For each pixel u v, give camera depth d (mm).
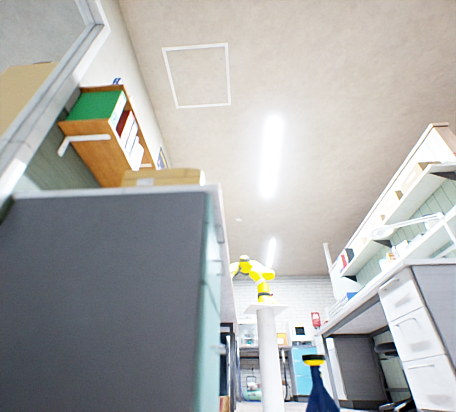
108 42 1662
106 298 673
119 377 567
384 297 1628
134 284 690
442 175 1798
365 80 2288
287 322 5576
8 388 569
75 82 1281
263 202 3760
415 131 2733
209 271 759
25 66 1470
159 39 2025
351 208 3877
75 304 669
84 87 1323
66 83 1217
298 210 3923
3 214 877
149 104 2408
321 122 2643
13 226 833
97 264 732
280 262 5506
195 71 2222
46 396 556
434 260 1385
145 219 812
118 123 1342
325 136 2787
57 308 666
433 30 1973
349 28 1962
